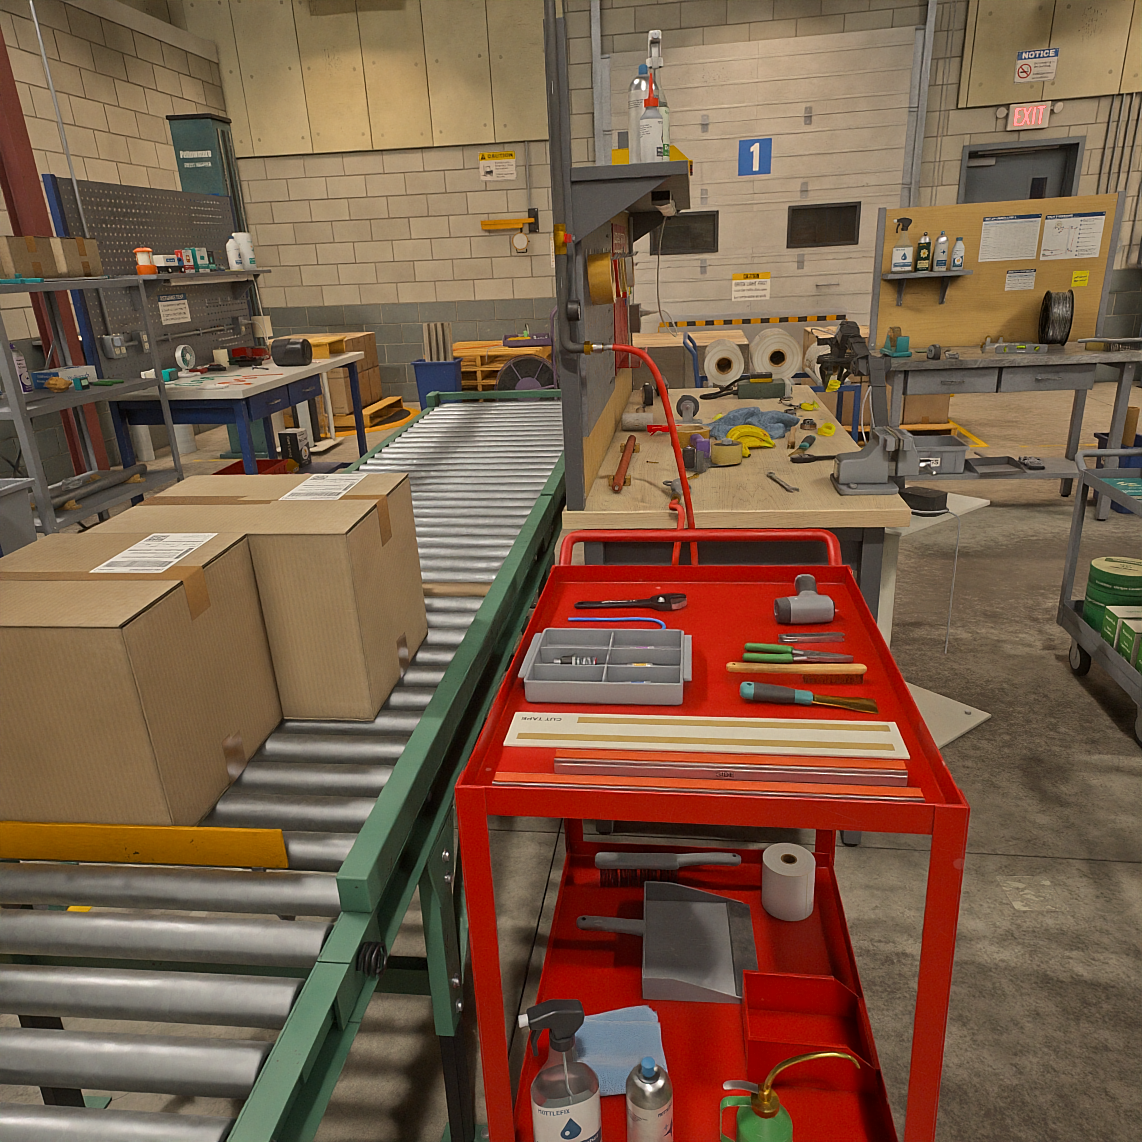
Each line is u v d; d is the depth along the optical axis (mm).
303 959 990
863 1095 1378
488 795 1013
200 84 8308
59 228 4041
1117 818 2307
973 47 7792
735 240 8511
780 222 8409
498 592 1752
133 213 4537
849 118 8051
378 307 9242
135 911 2139
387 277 9126
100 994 945
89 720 1080
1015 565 4056
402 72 8429
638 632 1408
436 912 1319
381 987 1426
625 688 1237
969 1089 1604
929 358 4464
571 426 1915
